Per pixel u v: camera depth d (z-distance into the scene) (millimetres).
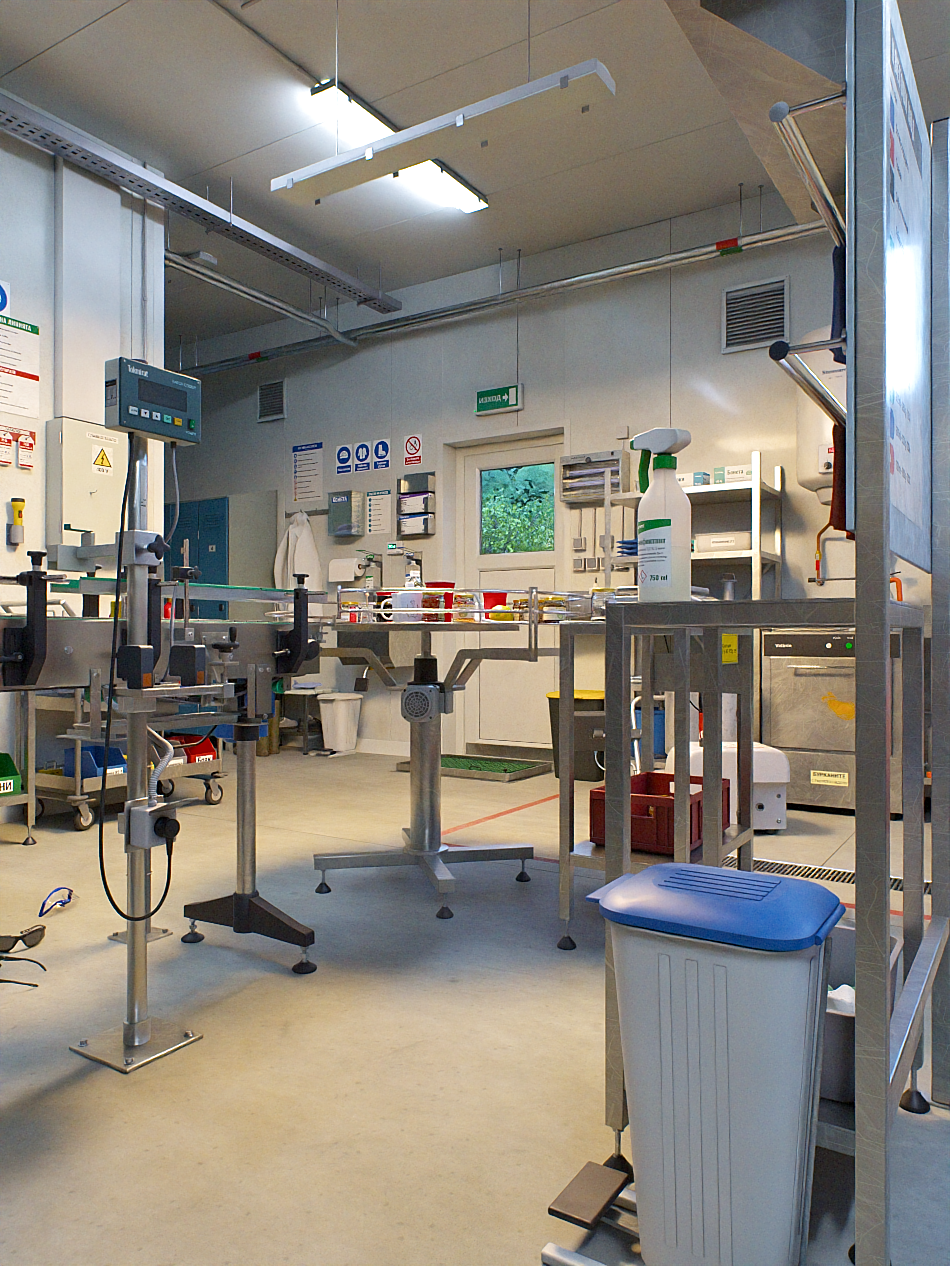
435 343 6034
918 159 1410
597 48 3666
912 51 3683
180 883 2962
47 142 3948
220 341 7157
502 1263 1165
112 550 1817
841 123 1377
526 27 3540
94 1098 1581
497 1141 1447
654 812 2319
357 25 3530
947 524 1550
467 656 2750
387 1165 1381
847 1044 1224
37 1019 1907
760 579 4437
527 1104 1562
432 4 3412
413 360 6132
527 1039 1814
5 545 3944
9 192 3960
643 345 5239
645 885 1130
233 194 4877
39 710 4077
